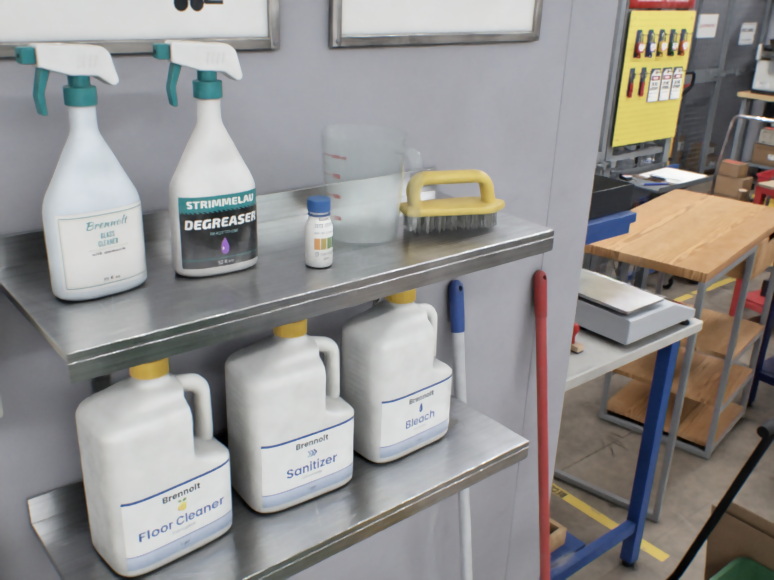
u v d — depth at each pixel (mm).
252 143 1115
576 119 1560
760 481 3180
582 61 1516
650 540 2819
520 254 1145
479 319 1564
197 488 1008
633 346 2165
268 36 1072
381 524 1138
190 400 1186
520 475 1845
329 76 1161
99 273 862
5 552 1071
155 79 997
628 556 2663
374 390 1189
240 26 1042
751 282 5316
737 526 1995
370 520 1119
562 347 1787
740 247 2802
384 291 994
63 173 821
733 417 3512
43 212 832
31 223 956
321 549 1072
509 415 1737
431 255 1049
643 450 2520
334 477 1159
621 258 2712
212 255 937
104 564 1012
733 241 2865
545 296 1630
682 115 8107
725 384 3169
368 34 1176
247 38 1047
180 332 823
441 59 1288
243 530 1083
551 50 1450
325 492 1160
